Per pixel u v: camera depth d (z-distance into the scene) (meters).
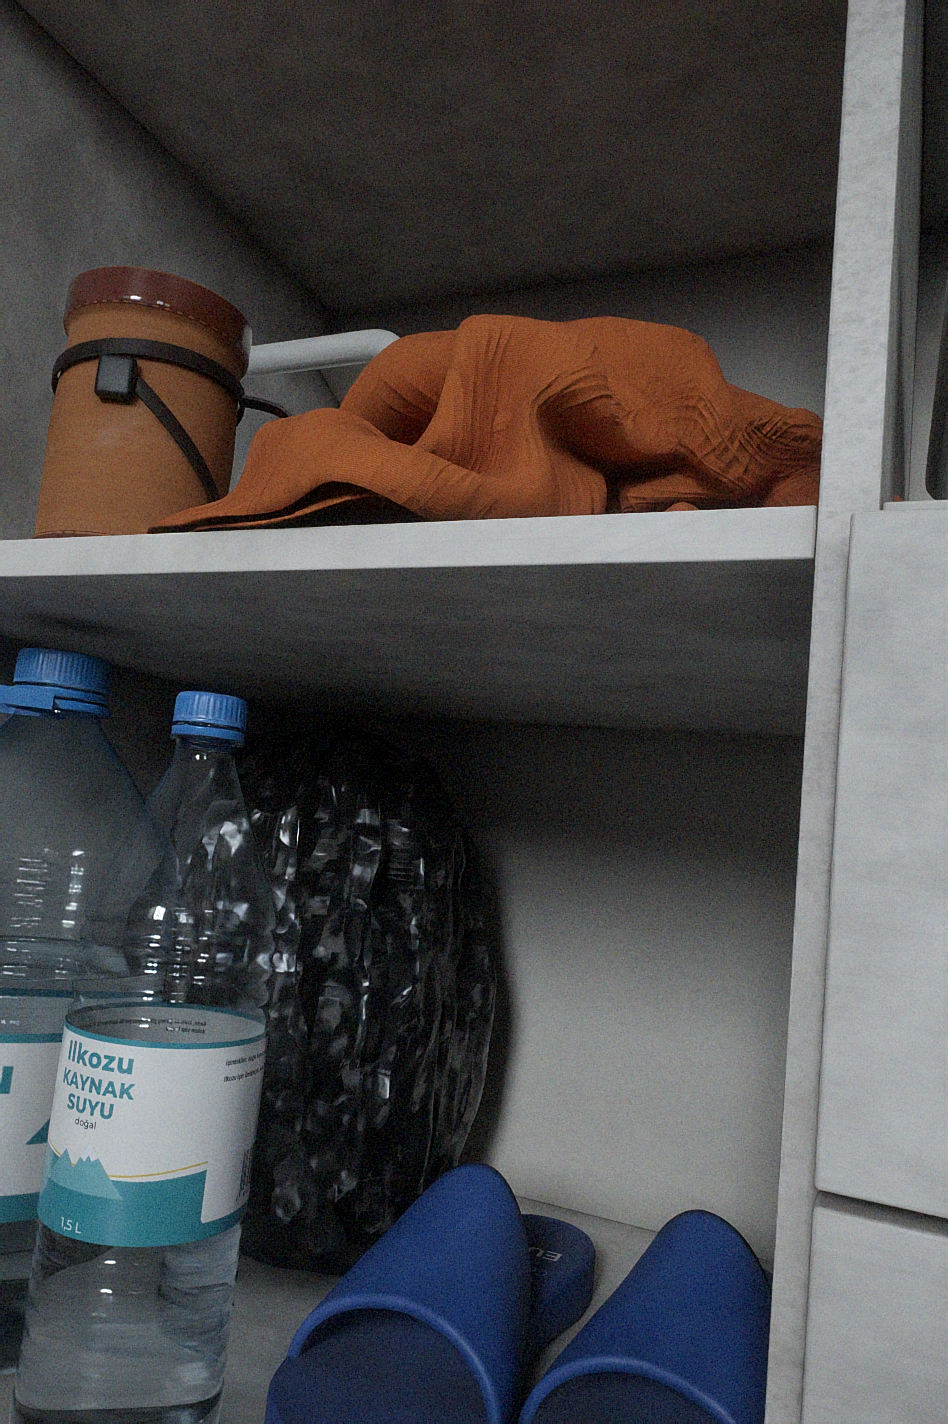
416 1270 0.462
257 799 0.657
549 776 0.804
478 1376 0.420
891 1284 0.253
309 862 0.638
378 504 0.422
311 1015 0.617
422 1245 0.478
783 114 0.649
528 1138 0.766
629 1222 0.727
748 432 0.427
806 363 0.772
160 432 0.541
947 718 0.268
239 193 0.788
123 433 0.535
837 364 0.315
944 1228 0.256
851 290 0.317
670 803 0.762
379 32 0.615
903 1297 0.252
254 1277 0.585
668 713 0.677
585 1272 0.576
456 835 0.668
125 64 0.663
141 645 0.615
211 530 0.449
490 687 0.642
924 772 0.268
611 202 0.754
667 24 0.588
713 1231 0.482
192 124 0.715
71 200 0.667
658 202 0.748
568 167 0.720
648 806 0.768
